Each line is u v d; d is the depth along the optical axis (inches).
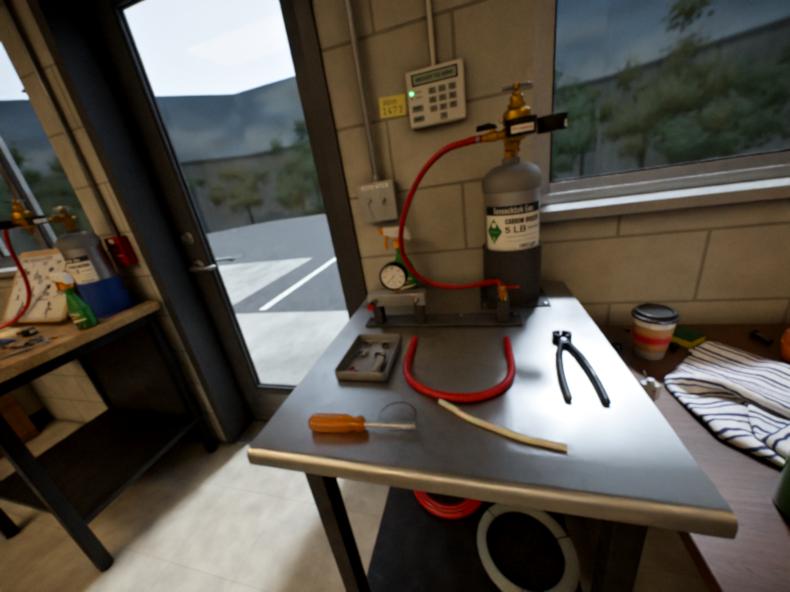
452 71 30.20
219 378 64.10
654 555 38.35
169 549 48.17
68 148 47.90
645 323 28.07
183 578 44.08
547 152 35.76
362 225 40.01
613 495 13.24
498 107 31.22
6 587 46.65
